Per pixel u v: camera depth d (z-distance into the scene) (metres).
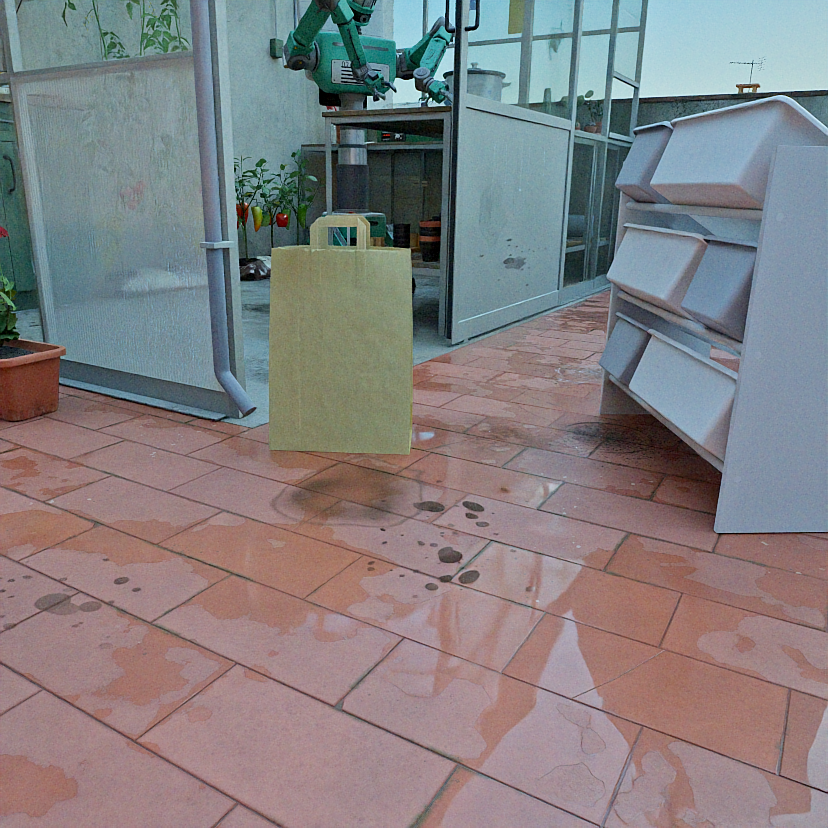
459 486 1.331
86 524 1.161
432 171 4.929
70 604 0.939
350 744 0.710
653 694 0.786
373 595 0.971
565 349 2.486
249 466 1.411
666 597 0.976
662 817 0.630
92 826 0.613
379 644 0.866
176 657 0.837
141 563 1.044
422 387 1.987
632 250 1.532
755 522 1.154
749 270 1.066
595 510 1.239
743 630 0.903
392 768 0.681
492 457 1.477
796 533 1.163
